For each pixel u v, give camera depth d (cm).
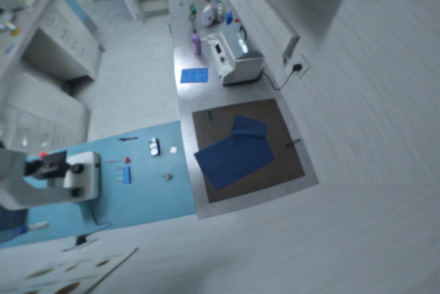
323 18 37.2
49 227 57.6
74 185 60.1
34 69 130.1
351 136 39.0
